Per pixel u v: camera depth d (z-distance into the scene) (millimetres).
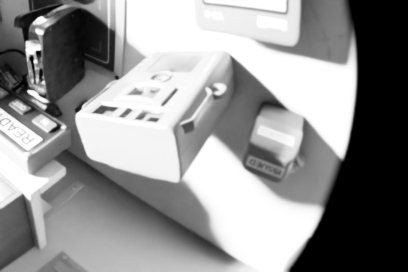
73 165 585
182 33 285
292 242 211
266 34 170
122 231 441
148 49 332
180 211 387
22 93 448
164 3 288
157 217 447
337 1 127
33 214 367
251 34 182
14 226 372
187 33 280
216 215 326
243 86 244
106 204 495
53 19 357
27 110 413
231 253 314
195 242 382
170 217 411
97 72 421
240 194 282
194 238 389
